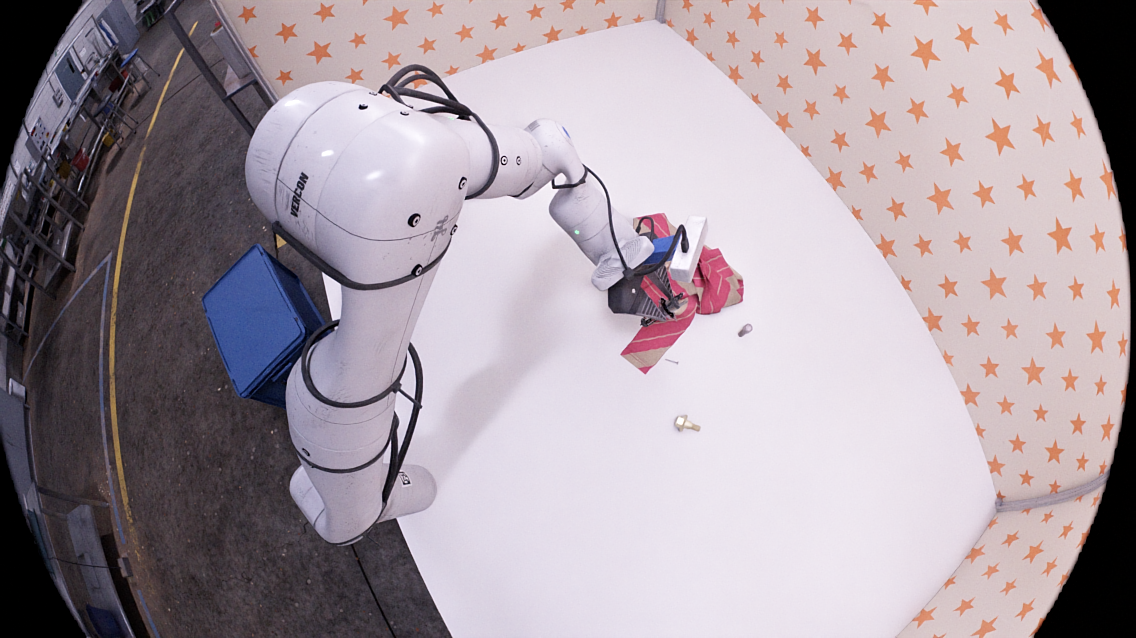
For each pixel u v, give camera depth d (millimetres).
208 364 1638
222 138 2257
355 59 905
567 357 787
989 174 475
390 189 153
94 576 922
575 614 616
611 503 688
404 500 554
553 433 736
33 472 1189
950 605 468
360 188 150
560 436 734
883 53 581
